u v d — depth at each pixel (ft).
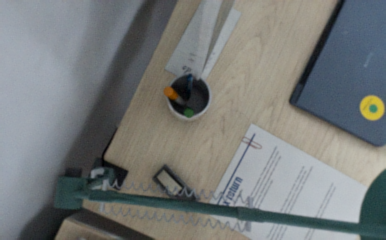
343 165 2.645
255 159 2.618
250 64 2.699
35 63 1.645
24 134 1.853
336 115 2.610
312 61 2.654
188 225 2.558
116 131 2.617
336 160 2.647
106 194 1.125
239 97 2.669
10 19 1.324
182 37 2.693
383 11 2.708
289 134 2.654
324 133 2.665
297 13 2.754
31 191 2.308
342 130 2.672
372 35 2.685
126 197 1.114
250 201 1.072
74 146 2.771
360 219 1.255
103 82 2.768
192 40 2.693
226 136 2.635
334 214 2.598
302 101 2.612
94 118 2.961
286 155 2.630
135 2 2.685
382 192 1.203
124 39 2.815
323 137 2.661
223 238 2.558
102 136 3.506
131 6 2.634
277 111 2.669
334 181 2.623
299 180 2.614
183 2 2.729
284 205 2.591
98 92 2.756
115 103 3.428
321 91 2.625
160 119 2.629
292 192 2.603
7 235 2.231
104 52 2.491
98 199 1.123
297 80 2.699
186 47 2.686
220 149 2.623
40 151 2.160
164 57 2.679
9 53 1.413
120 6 2.407
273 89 2.685
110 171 2.263
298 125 2.664
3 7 1.255
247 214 1.037
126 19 2.650
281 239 2.566
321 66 2.644
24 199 2.250
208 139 2.627
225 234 2.561
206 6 1.259
